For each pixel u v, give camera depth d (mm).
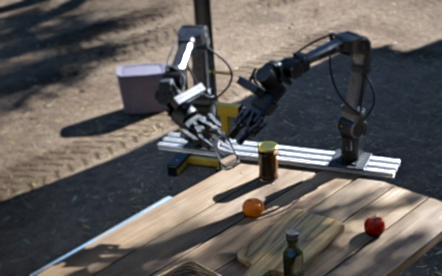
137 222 2904
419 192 4637
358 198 3019
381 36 6582
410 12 7030
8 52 6391
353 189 3071
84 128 5325
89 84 5886
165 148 3330
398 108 5515
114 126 5343
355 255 2729
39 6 7250
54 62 6223
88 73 6045
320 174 3164
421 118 5391
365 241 2794
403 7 7132
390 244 2778
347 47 2929
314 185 3098
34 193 4677
